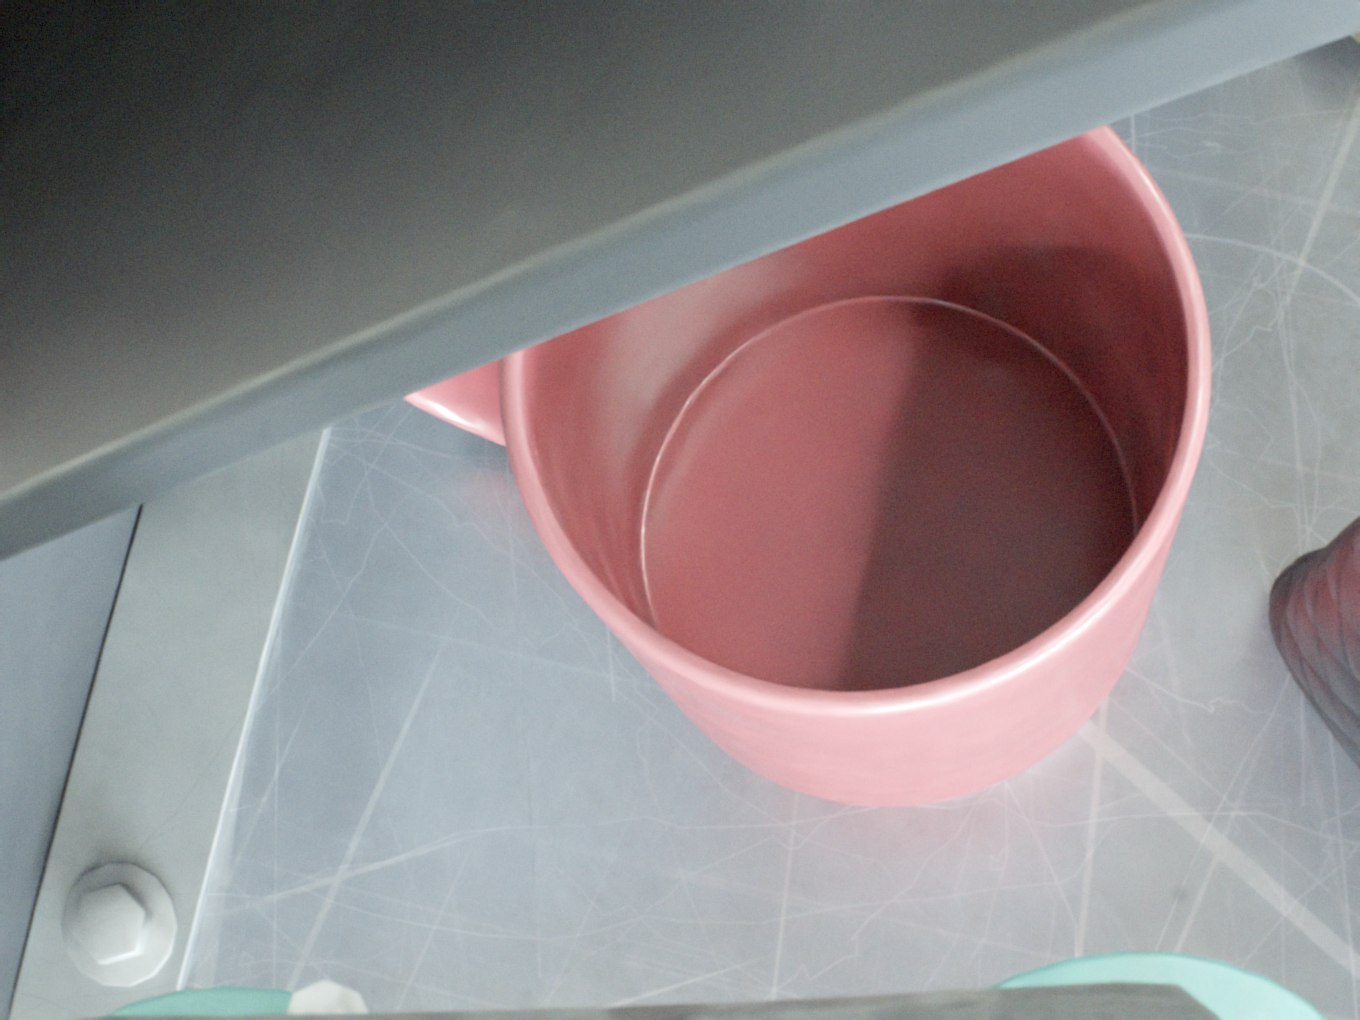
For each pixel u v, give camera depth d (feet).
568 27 0.356
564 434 0.984
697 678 0.861
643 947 1.159
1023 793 1.151
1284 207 1.196
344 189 0.378
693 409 1.204
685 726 1.180
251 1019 0.186
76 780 1.206
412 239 0.346
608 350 1.042
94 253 0.451
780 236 0.294
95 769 1.206
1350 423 1.168
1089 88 0.260
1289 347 1.180
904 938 1.144
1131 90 0.258
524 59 0.360
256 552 1.219
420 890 1.180
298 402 0.351
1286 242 1.192
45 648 1.150
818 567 1.176
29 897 1.187
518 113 0.348
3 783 1.131
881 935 1.145
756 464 1.191
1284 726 1.140
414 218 0.350
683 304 1.102
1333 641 0.968
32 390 0.426
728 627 1.175
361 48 0.417
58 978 1.185
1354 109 1.202
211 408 0.361
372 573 1.219
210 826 1.191
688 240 0.299
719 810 1.169
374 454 1.232
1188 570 1.163
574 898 1.169
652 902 1.164
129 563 1.227
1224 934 1.123
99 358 0.410
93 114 0.518
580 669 1.193
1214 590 1.159
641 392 1.125
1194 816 1.137
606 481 1.091
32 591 1.122
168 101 0.481
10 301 0.471
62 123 0.532
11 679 1.118
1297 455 1.168
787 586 1.176
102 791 1.203
